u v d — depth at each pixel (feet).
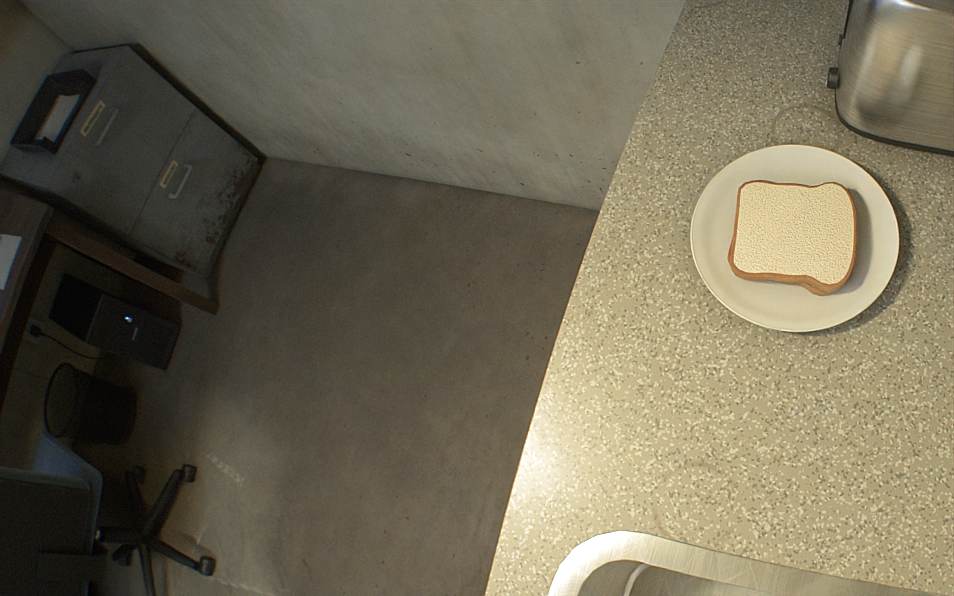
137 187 3.776
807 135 1.969
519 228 5.140
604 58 3.128
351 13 2.970
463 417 4.575
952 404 1.669
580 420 1.655
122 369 4.648
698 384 1.691
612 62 3.152
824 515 1.570
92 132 3.113
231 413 4.532
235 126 4.832
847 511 1.573
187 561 3.777
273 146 5.177
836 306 1.725
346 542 4.195
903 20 1.425
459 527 4.279
